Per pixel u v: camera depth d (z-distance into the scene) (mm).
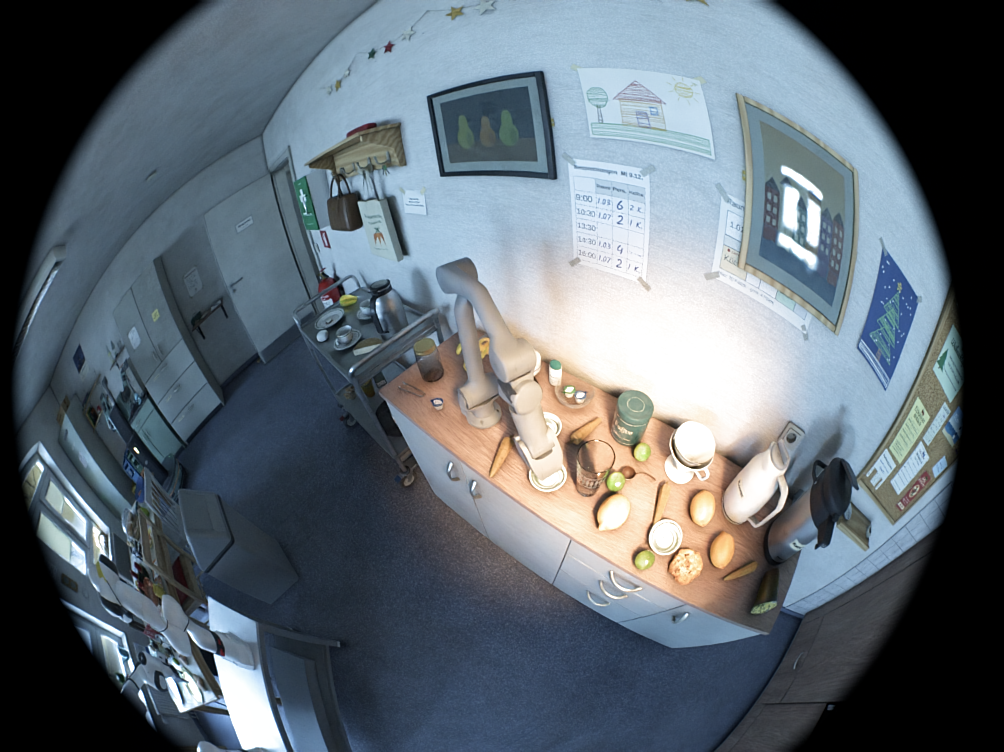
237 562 965
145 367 1477
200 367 2212
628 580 652
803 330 387
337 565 1461
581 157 581
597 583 826
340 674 928
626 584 678
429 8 301
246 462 2029
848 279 189
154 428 1705
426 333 1397
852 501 266
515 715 774
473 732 689
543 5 212
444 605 1297
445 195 961
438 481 1374
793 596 557
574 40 302
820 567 393
